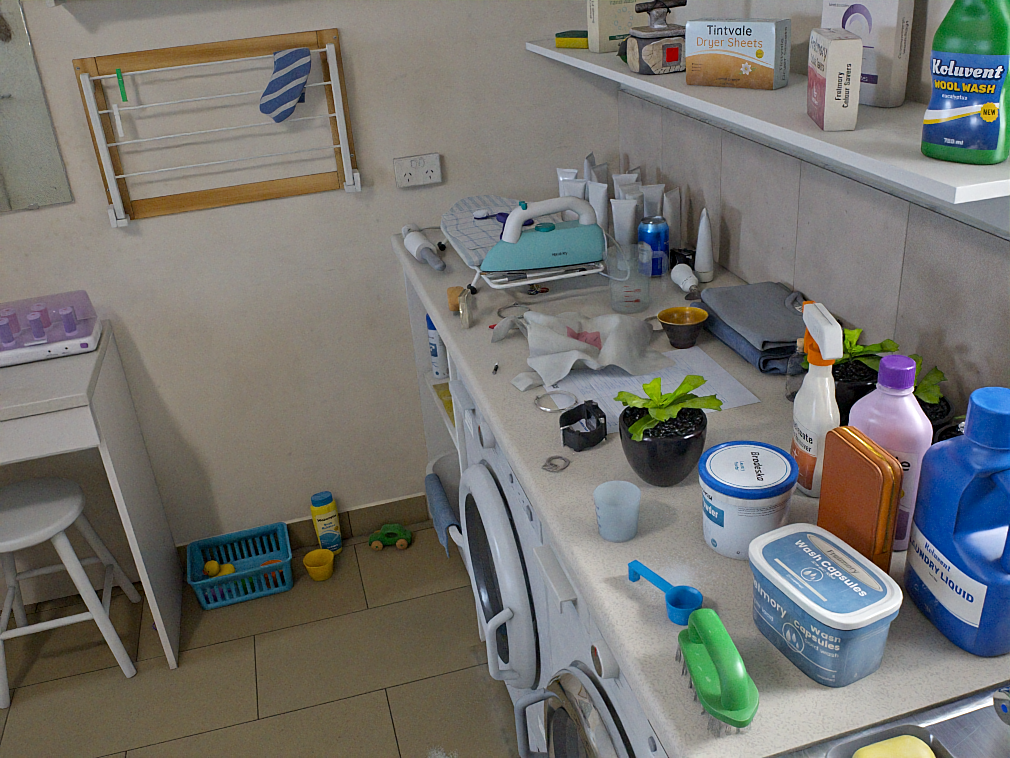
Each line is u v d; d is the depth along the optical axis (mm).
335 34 2146
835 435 1011
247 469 2569
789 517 1180
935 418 1191
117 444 2112
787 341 1514
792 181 1667
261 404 2499
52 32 1994
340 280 2413
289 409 2527
